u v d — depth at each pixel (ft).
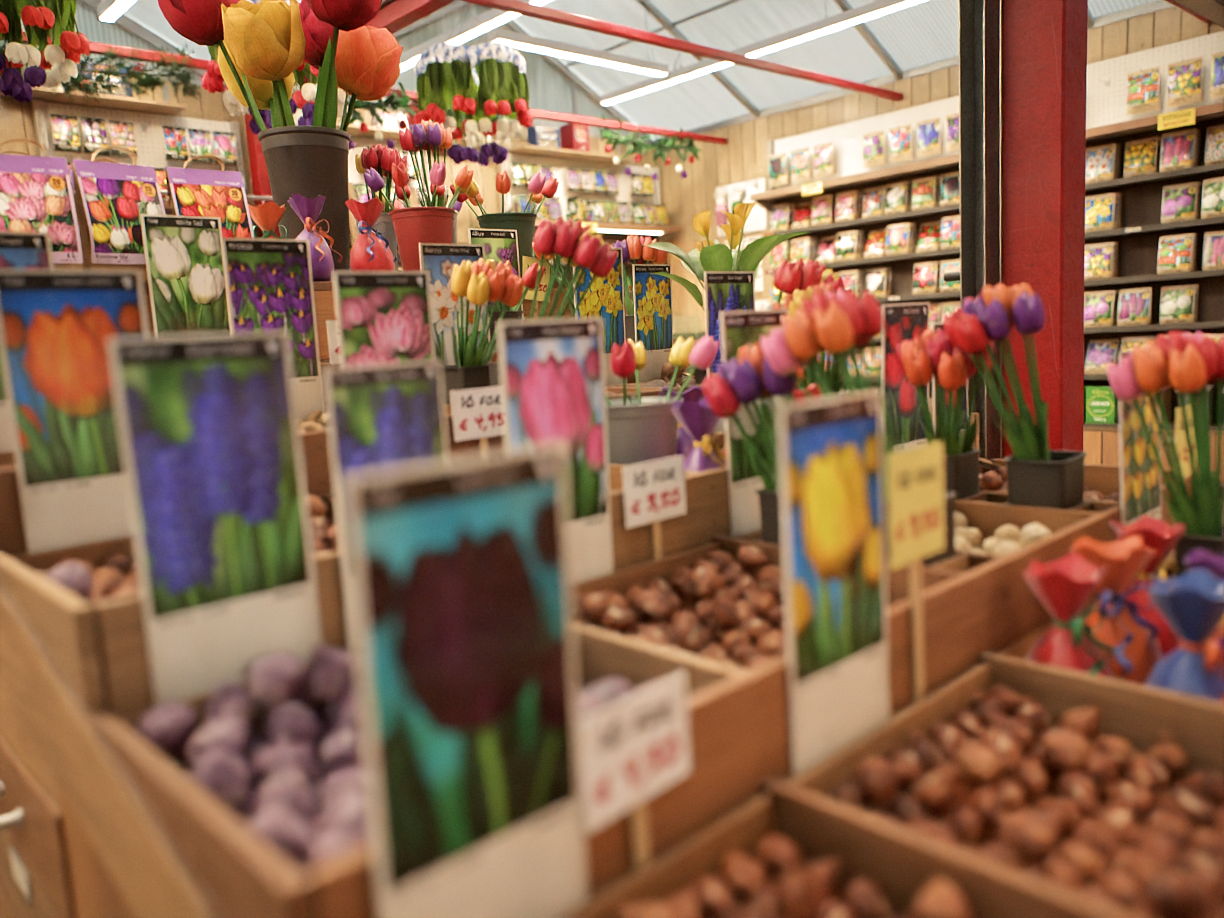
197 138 16.221
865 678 3.115
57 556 3.851
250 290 5.683
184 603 2.930
